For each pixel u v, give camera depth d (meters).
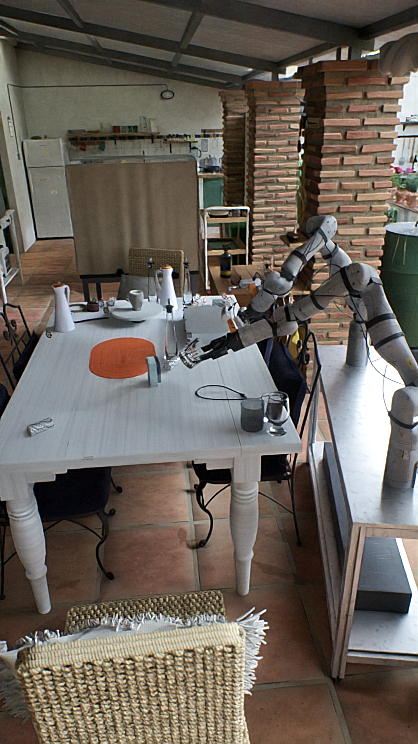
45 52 7.728
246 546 1.998
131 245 3.764
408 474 1.605
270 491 2.735
